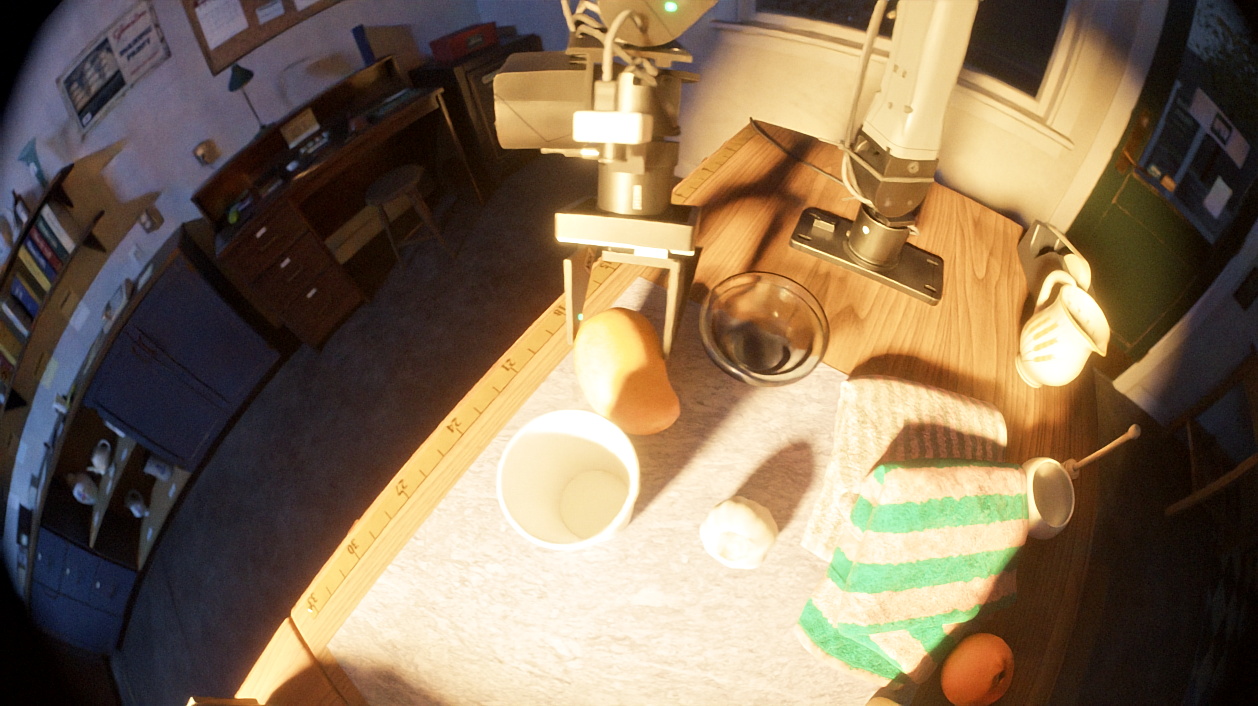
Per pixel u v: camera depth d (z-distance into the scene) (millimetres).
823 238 412
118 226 652
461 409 329
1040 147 861
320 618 211
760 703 181
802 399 312
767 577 234
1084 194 818
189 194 985
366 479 1198
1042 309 286
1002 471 206
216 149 1028
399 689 185
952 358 320
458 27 1842
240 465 1213
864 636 187
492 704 186
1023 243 383
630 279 407
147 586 689
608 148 201
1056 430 256
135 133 573
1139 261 751
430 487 288
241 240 1026
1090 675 430
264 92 1117
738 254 418
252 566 939
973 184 1168
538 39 1871
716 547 221
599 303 391
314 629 204
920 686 165
